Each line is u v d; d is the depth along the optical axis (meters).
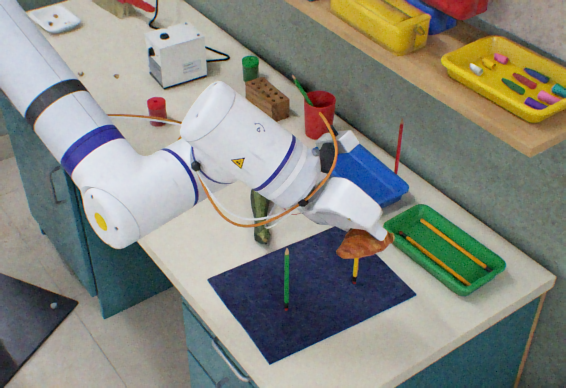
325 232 1.565
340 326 1.382
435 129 1.639
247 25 2.115
